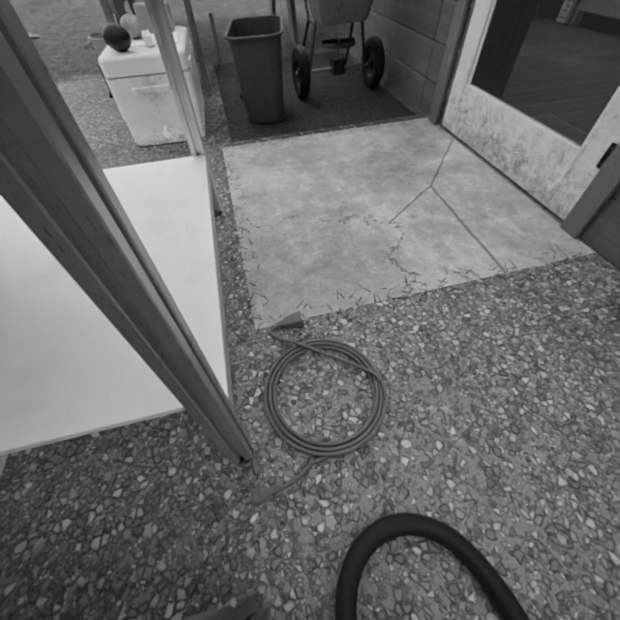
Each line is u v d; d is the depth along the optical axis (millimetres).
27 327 602
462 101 1428
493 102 1268
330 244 1073
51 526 597
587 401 707
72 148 185
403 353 802
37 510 614
